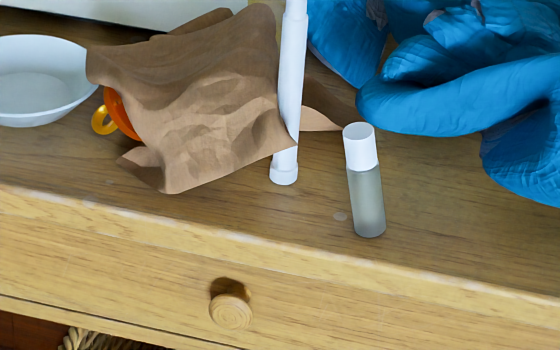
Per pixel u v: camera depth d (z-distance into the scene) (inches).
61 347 50.19
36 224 36.79
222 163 33.42
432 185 35.68
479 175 36.18
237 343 37.39
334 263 33.14
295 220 34.08
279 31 40.46
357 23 40.53
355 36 40.24
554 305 32.16
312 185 35.36
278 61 36.58
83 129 36.88
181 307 37.16
